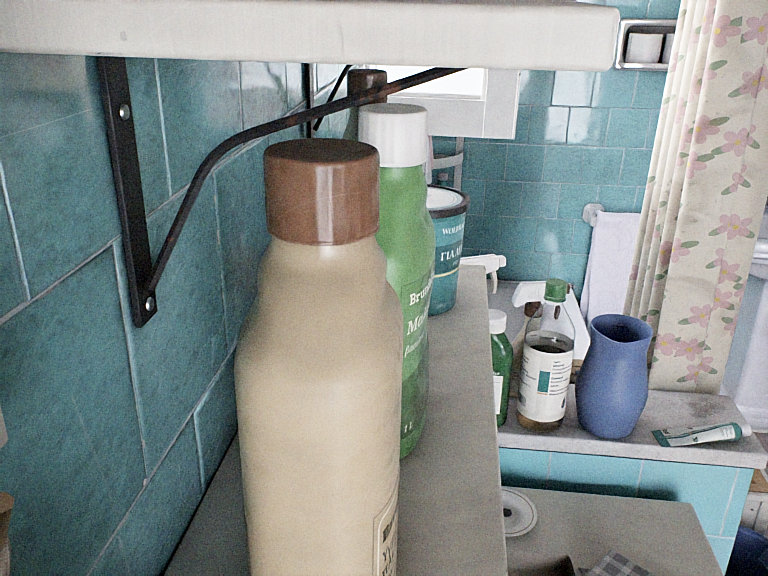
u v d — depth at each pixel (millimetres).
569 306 2795
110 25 240
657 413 1254
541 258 2964
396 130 467
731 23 1083
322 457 322
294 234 330
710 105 1134
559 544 1057
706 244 1214
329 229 326
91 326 337
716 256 1217
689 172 1185
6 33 245
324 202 321
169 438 442
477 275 905
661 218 1312
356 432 320
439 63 234
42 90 286
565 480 1213
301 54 237
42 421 301
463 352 714
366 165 325
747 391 2771
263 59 240
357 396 313
